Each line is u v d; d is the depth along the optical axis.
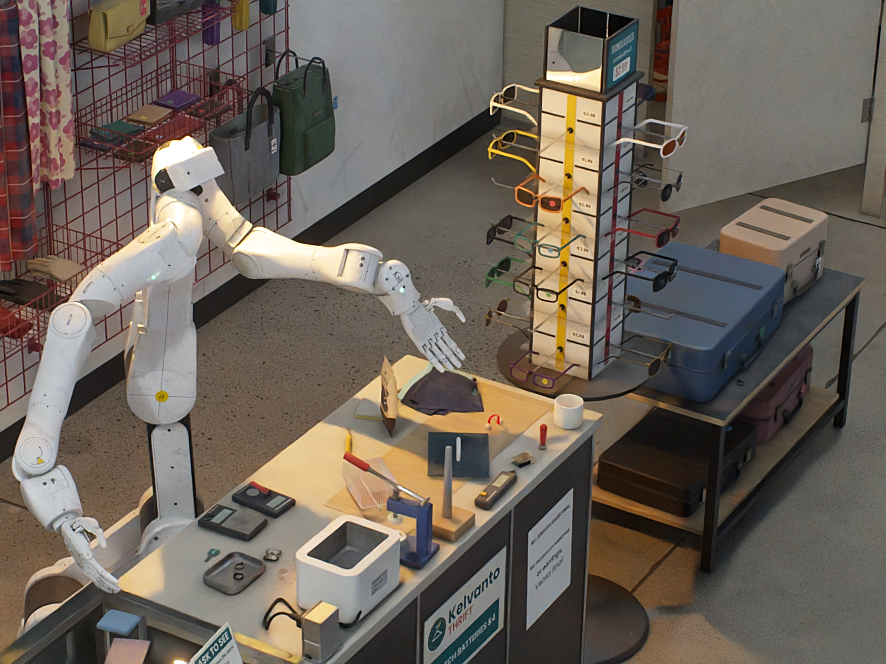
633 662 6.481
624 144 5.958
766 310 6.924
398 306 5.580
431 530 5.225
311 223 8.502
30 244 6.813
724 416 6.619
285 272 5.652
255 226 8.191
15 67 6.551
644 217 8.838
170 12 7.151
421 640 5.293
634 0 9.022
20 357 7.246
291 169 7.911
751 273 6.988
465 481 5.529
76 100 7.108
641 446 7.024
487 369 7.842
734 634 6.600
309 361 7.866
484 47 9.275
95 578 4.968
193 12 7.226
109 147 7.085
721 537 6.866
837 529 7.062
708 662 6.487
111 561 5.975
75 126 7.116
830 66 8.520
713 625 6.634
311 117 7.898
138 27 7.026
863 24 8.519
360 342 7.983
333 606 4.927
